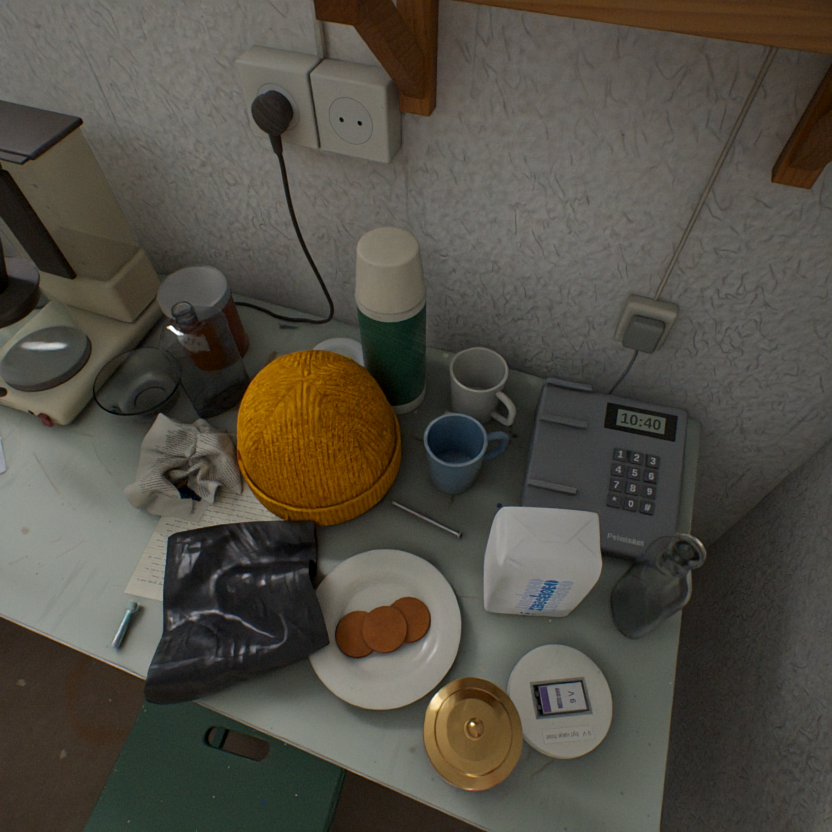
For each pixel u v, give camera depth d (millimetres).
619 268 674
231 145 730
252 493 749
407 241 625
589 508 703
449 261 758
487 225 691
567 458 725
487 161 624
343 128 608
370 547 708
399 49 478
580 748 554
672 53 485
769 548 852
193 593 669
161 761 817
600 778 570
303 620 619
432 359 879
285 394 626
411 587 672
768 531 871
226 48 625
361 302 659
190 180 805
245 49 618
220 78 658
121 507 738
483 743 460
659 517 694
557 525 540
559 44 510
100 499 745
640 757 580
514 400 835
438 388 847
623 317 705
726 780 776
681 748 947
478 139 608
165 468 719
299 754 822
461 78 563
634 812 554
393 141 615
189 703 859
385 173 683
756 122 504
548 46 514
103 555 702
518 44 521
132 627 653
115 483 758
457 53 546
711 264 628
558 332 791
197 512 733
